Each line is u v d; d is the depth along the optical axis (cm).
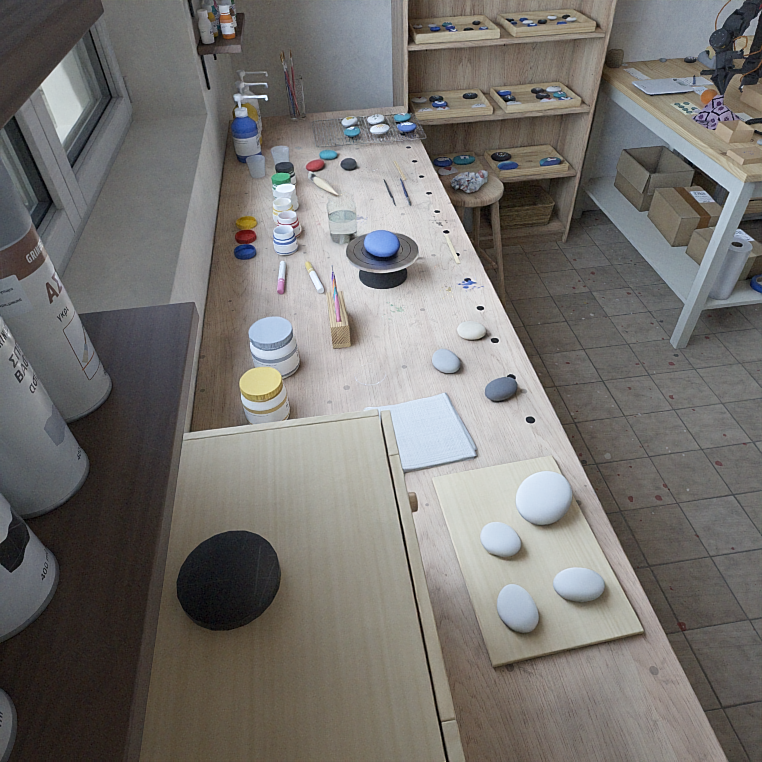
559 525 93.2
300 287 144.8
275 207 164.3
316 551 54.3
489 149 308.5
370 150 204.6
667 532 189.3
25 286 37.7
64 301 41.1
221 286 146.0
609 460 211.1
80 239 127.0
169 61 169.6
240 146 195.0
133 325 53.7
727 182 211.8
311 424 66.0
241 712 44.6
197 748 42.9
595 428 222.3
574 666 78.6
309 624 49.3
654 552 184.3
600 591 83.3
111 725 29.6
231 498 58.8
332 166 195.8
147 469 41.5
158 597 35.9
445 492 98.4
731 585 175.9
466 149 306.6
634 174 296.1
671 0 274.2
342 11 257.2
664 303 278.0
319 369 122.8
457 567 89.4
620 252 311.4
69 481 39.4
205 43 175.7
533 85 287.0
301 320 135.1
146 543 37.2
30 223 37.5
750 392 234.0
